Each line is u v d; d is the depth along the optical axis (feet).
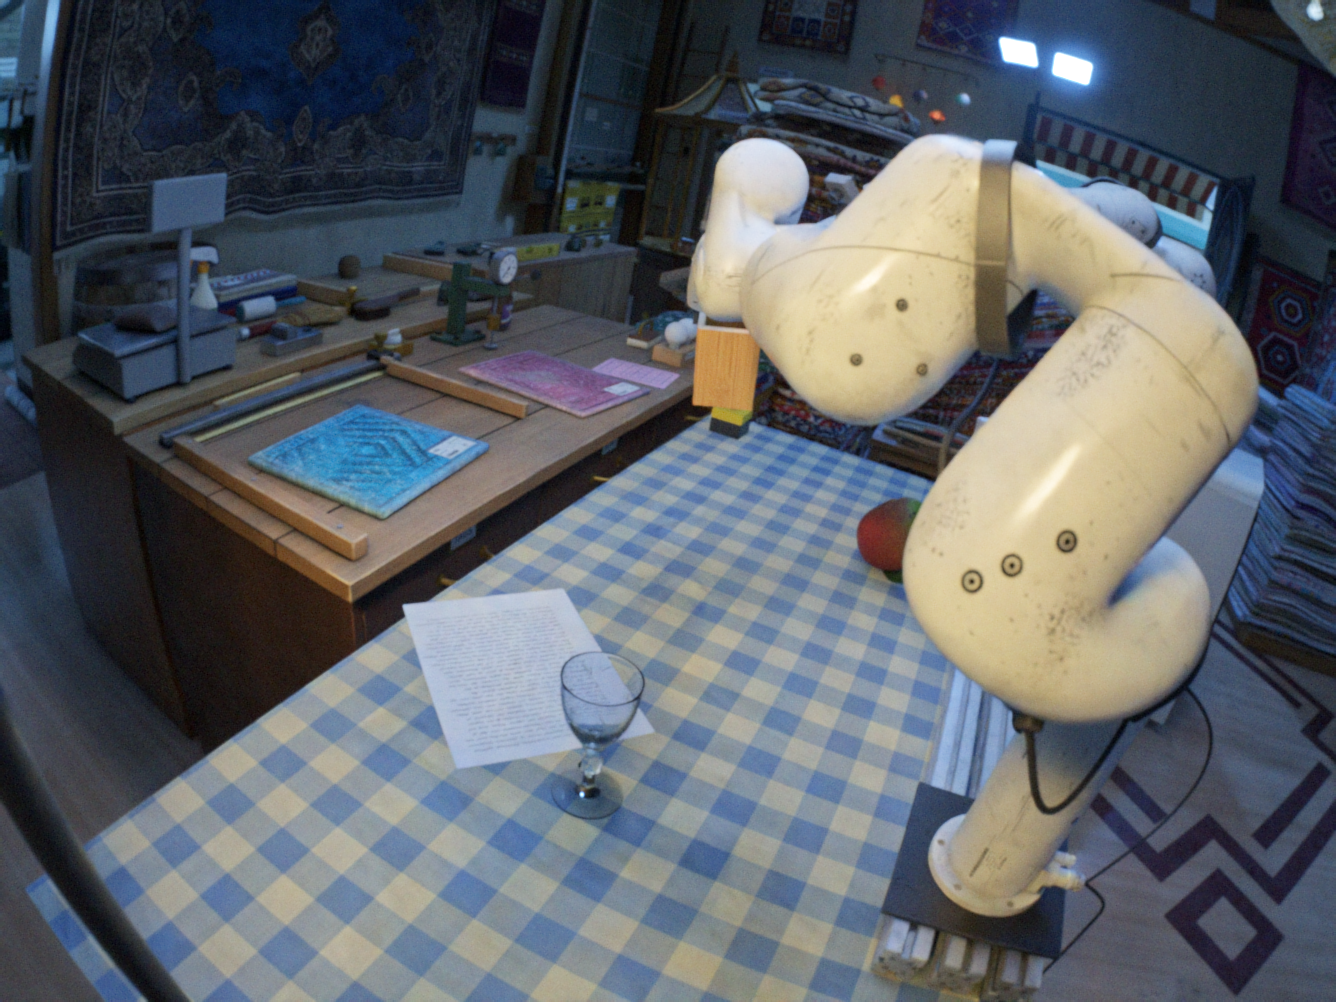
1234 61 14.207
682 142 12.745
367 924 1.560
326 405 4.275
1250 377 0.689
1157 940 4.189
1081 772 1.553
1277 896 4.440
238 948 1.340
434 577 3.447
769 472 4.809
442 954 1.546
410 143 12.038
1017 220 0.861
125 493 3.686
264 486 3.069
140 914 1.289
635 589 3.327
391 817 1.922
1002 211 0.843
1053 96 17.122
